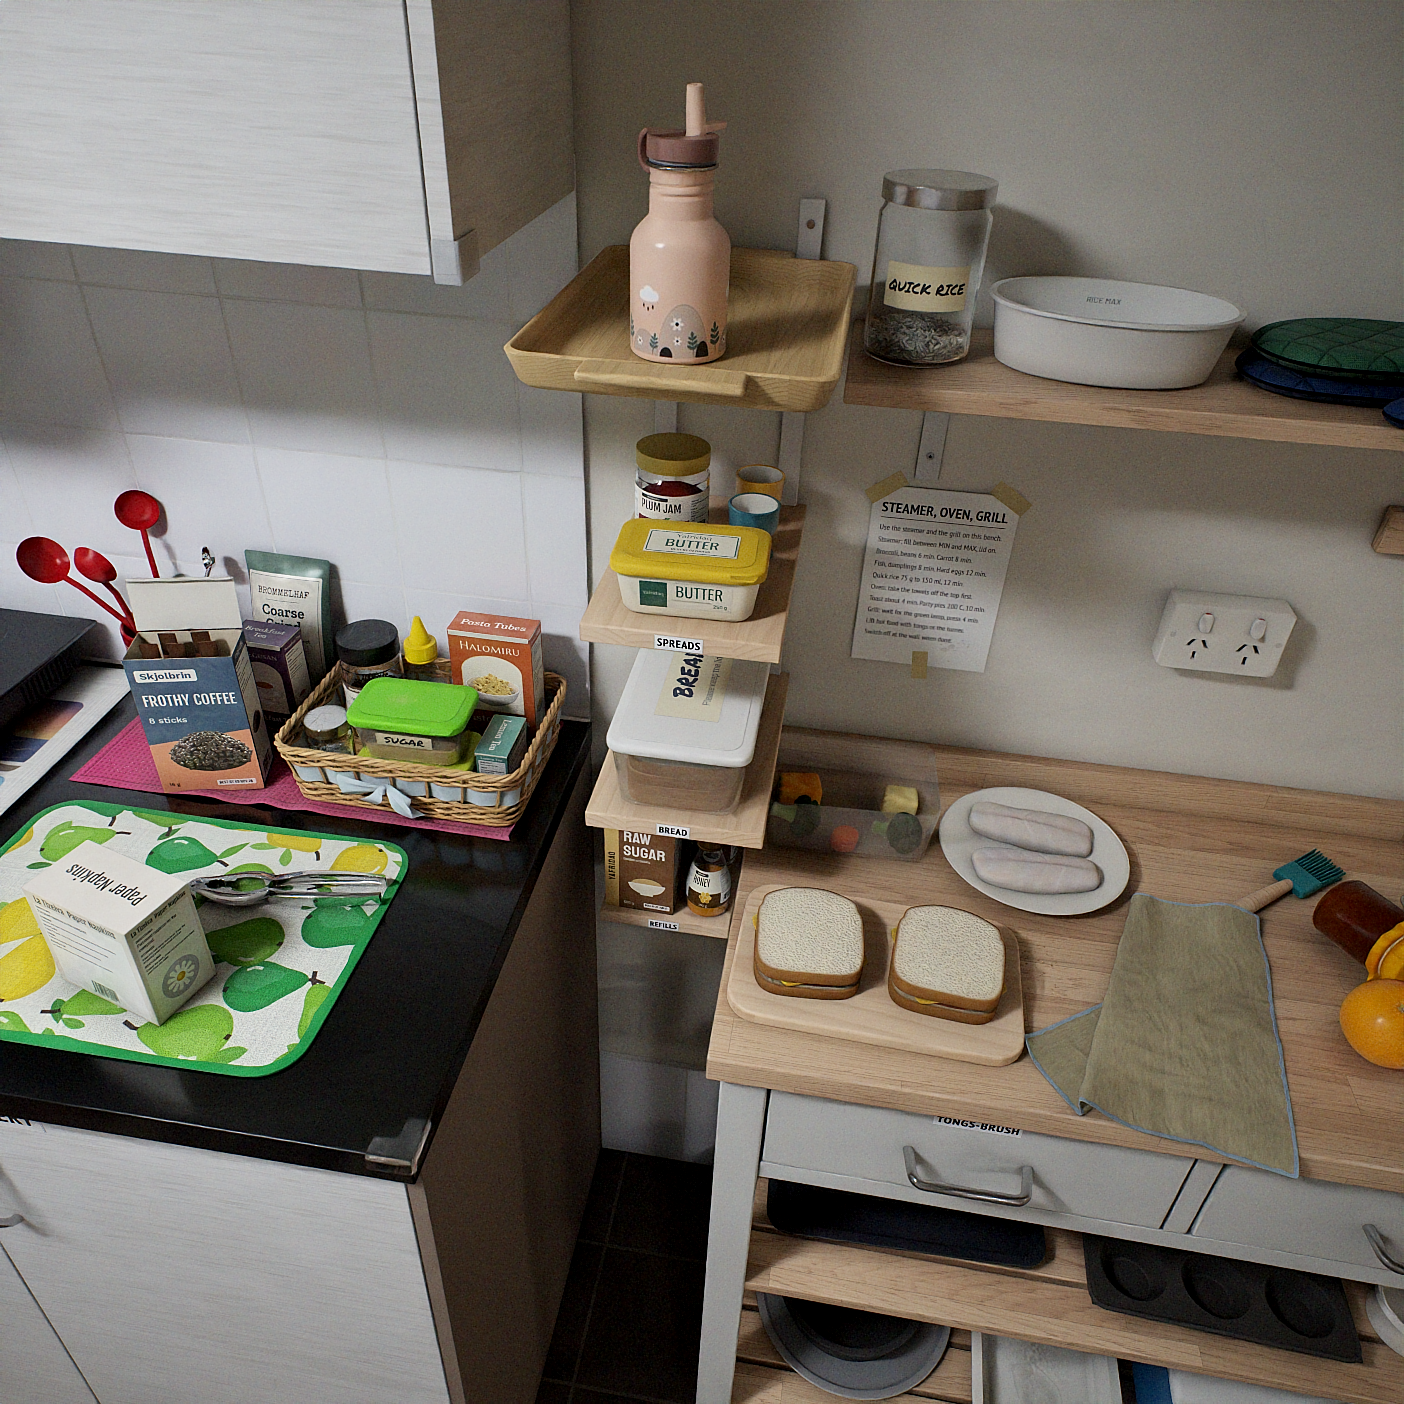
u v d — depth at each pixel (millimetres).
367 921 1033
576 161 970
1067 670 1184
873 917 1076
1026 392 855
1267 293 944
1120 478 1055
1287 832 1227
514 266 1024
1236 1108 927
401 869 1092
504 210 801
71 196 736
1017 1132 973
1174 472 1044
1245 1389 1269
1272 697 1164
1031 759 1246
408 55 655
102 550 1289
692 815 1031
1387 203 893
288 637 1188
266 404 1146
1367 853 1203
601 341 805
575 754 1263
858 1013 978
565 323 823
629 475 1135
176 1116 864
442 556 1219
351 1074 901
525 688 1202
